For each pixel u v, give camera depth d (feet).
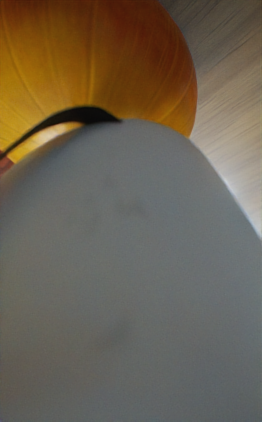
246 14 0.431
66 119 0.167
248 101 0.558
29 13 0.282
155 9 0.312
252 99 0.555
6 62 0.299
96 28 0.280
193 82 0.357
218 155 0.684
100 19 0.281
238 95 0.546
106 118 0.166
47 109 0.313
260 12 0.431
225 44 0.465
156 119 0.331
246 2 0.419
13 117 0.333
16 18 0.286
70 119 0.169
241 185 0.790
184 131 0.374
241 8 0.425
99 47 0.283
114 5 0.286
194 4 0.417
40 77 0.294
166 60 0.312
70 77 0.291
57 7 0.278
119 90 0.300
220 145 0.656
